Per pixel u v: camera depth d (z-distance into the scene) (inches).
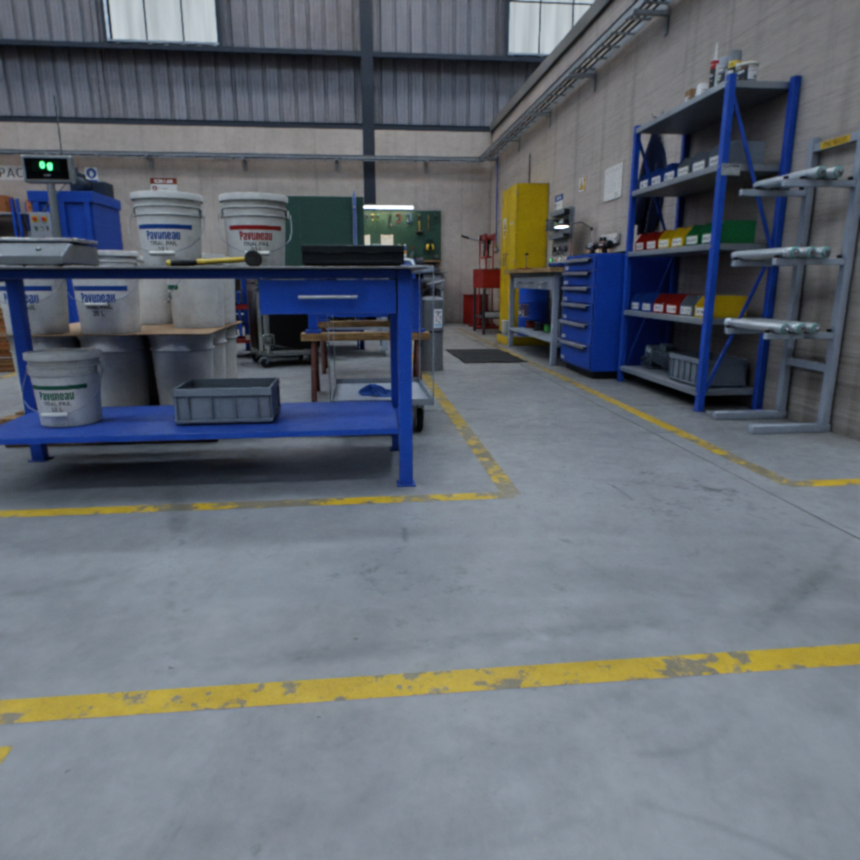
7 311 113.80
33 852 34.26
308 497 90.18
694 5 174.12
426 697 46.89
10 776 39.52
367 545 73.80
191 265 87.15
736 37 155.61
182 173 415.36
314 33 411.93
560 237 260.13
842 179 123.13
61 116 408.58
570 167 277.00
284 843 34.76
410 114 430.06
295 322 224.41
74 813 36.76
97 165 409.06
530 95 335.72
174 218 93.19
